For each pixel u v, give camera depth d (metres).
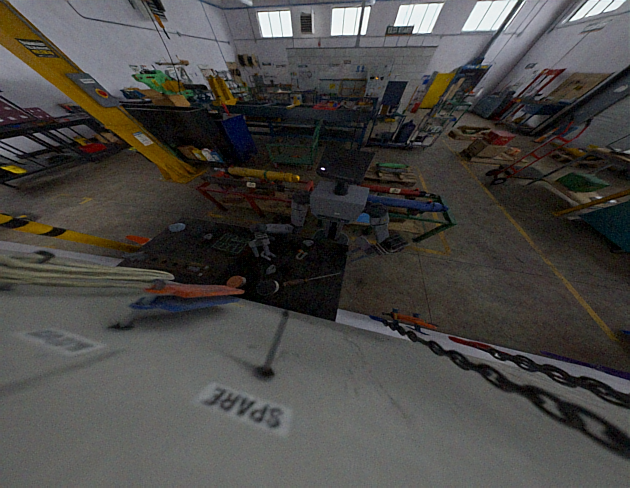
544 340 1.170
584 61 4.142
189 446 0.081
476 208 2.281
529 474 0.108
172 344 0.171
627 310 1.319
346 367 0.208
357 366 0.218
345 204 0.653
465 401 0.187
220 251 0.846
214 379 0.132
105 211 2.192
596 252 1.739
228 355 0.174
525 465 0.115
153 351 0.152
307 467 0.083
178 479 0.068
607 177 2.963
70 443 0.072
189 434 0.086
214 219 2.088
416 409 0.152
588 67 4.027
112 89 4.321
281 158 3.094
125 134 2.042
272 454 0.085
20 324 0.149
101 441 0.075
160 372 0.127
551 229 1.987
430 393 0.188
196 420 0.095
